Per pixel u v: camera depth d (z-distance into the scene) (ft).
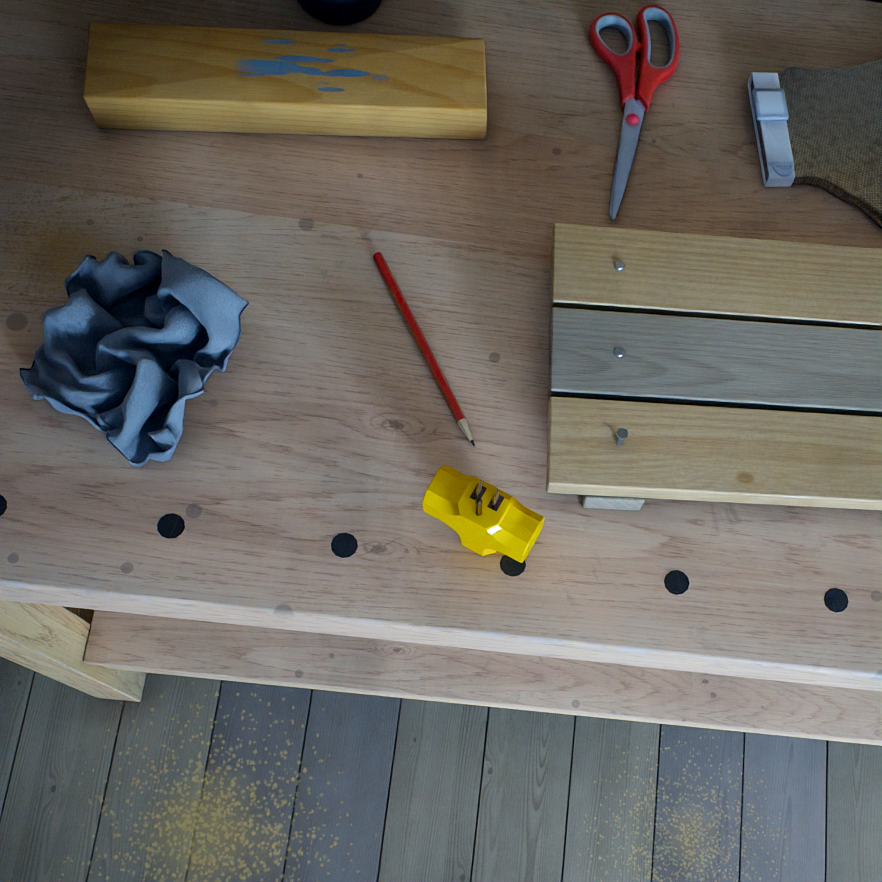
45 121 2.373
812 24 2.706
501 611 2.180
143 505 2.154
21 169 2.333
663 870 4.968
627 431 2.131
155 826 4.760
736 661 2.213
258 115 2.366
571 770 5.052
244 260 2.334
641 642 2.196
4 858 4.653
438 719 5.043
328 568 2.163
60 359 2.142
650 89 2.547
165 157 2.383
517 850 4.916
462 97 2.395
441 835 4.895
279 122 2.392
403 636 2.235
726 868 5.005
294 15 2.530
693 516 2.288
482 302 2.374
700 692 4.396
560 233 2.303
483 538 2.084
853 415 2.263
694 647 2.206
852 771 5.207
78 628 4.074
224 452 2.206
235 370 2.259
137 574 2.114
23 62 2.408
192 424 2.215
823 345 2.301
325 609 2.138
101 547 2.121
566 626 2.187
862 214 2.560
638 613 2.213
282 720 4.957
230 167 2.395
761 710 4.405
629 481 2.159
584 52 2.598
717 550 2.273
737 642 2.220
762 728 4.384
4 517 2.115
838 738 4.438
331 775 4.913
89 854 4.697
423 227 2.410
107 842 4.720
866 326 2.342
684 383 2.236
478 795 4.968
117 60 2.317
